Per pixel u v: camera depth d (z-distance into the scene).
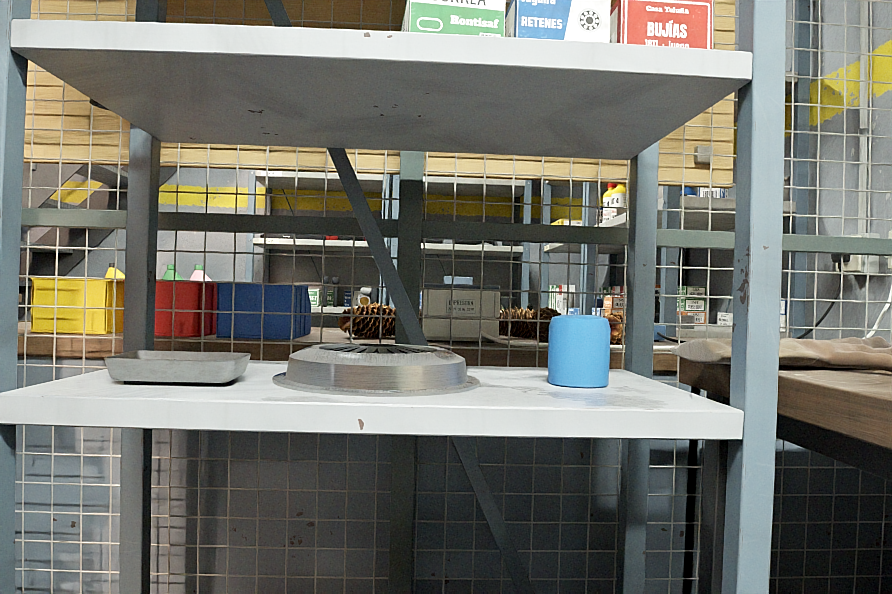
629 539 0.978
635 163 0.984
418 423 0.617
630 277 0.994
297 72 0.653
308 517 1.138
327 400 0.627
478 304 1.232
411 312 0.991
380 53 0.615
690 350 0.806
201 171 3.828
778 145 0.635
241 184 3.840
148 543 0.966
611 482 1.165
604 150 0.950
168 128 0.889
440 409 0.618
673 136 1.146
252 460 1.082
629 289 0.997
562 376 0.778
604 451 1.164
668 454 1.170
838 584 1.187
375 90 0.705
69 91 1.094
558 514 1.160
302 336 1.274
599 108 0.745
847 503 1.187
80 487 1.069
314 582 1.089
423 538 1.148
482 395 0.692
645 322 0.978
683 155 1.118
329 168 1.088
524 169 1.133
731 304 2.200
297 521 1.137
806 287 1.769
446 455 1.099
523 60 0.621
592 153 0.971
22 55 0.615
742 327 0.645
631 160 1.003
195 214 1.066
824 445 0.677
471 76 0.652
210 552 1.129
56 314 1.154
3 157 0.599
